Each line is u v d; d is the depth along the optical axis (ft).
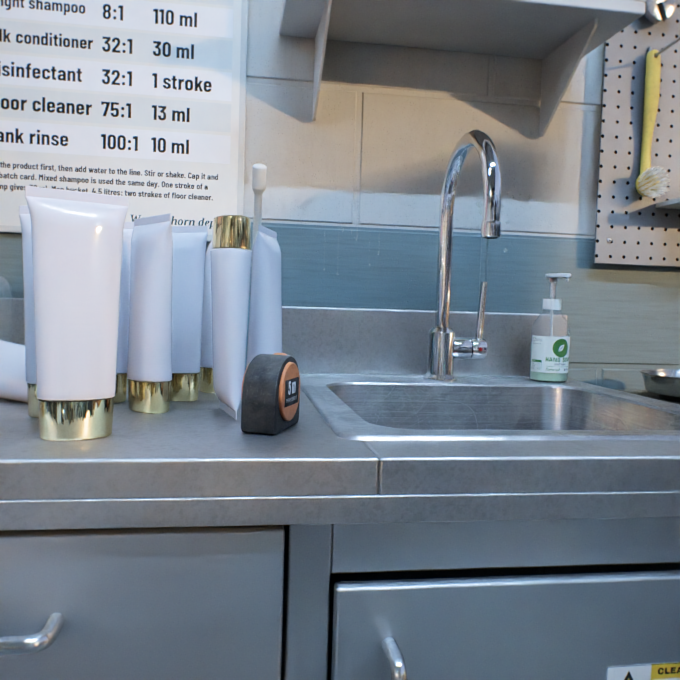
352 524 1.759
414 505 1.684
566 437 1.973
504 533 1.825
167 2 3.429
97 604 1.606
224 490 1.610
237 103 3.512
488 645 1.774
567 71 3.477
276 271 2.466
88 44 3.384
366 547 1.768
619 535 1.878
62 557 1.587
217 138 3.506
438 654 1.754
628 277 3.935
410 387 3.278
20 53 3.338
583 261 3.886
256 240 2.385
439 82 3.697
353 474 1.657
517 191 3.802
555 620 1.799
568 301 3.886
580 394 3.279
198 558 1.637
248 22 3.523
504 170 3.783
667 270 3.971
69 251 1.723
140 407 2.208
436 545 1.798
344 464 1.652
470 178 3.756
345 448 1.762
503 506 1.720
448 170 3.301
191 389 2.490
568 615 1.804
